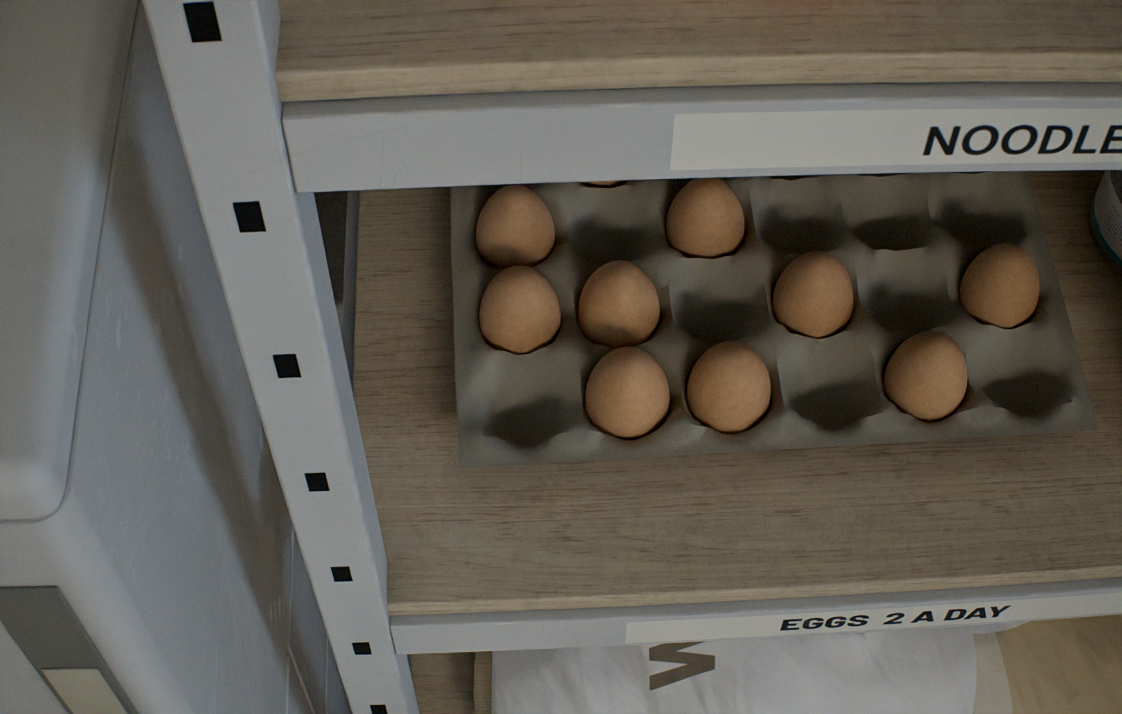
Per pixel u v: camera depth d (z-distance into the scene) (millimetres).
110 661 510
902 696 984
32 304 428
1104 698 1000
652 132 440
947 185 800
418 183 454
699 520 731
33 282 432
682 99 432
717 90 434
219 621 640
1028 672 993
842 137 445
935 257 771
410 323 788
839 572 717
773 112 435
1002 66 430
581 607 718
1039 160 456
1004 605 731
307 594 910
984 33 430
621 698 995
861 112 436
